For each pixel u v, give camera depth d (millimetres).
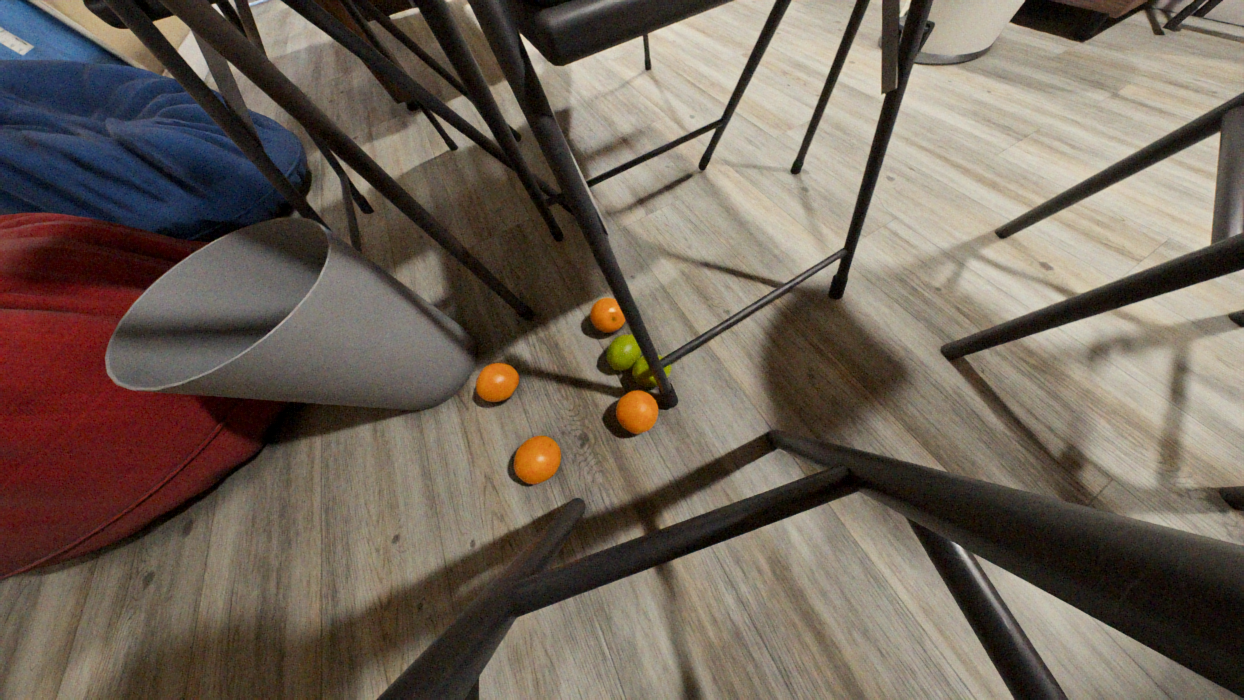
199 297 343
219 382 268
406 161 890
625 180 753
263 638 388
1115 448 397
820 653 334
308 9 300
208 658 383
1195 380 425
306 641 382
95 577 440
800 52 974
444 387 491
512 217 727
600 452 455
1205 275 259
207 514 467
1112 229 554
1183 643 60
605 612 368
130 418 369
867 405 451
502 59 154
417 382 439
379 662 366
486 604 165
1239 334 448
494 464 462
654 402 436
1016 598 340
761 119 820
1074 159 643
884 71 297
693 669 338
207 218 676
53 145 544
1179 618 60
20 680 391
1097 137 668
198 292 342
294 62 1372
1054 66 807
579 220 223
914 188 648
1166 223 549
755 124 812
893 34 278
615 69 1040
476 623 151
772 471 422
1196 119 352
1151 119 678
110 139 592
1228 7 813
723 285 577
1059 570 81
